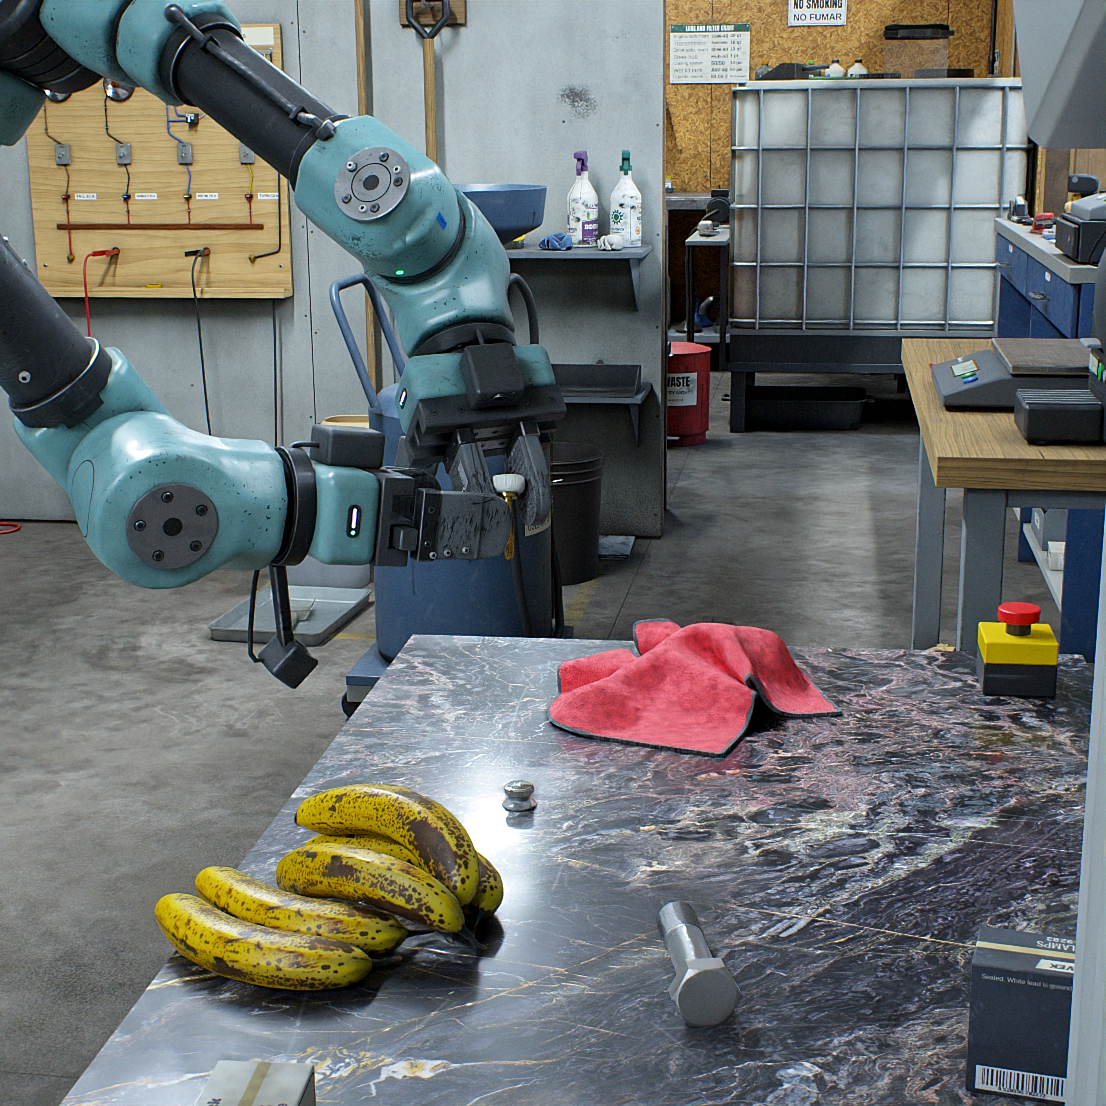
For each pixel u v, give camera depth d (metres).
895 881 1.267
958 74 8.074
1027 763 1.494
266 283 5.468
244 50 1.159
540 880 1.274
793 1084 1.002
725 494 6.147
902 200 6.997
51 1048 2.510
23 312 0.956
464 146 5.300
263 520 0.979
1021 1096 0.983
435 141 5.228
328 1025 1.073
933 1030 1.060
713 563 5.199
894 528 5.616
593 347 5.387
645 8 5.121
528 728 1.593
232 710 3.943
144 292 5.453
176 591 4.949
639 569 5.138
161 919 1.166
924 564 3.343
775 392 7.743
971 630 2.243
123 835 3.257
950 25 9.036
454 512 1.010
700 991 1.061
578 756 1.521
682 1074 1.014
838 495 6.112
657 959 1.153
